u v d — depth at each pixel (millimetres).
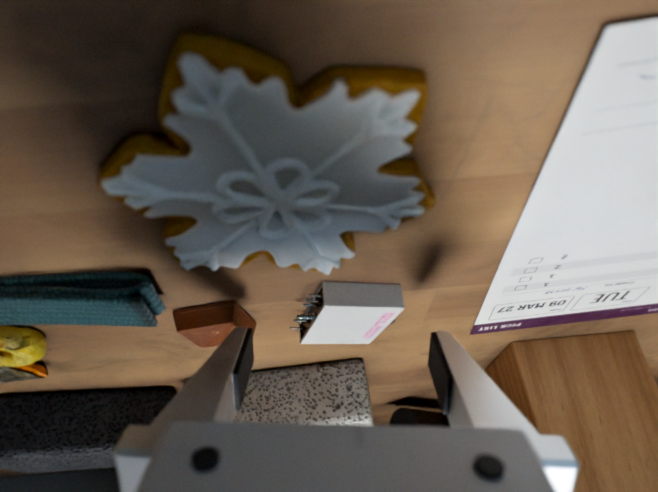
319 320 216
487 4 99
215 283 201
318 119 114
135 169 124
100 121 118
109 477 686
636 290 247
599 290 243
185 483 100
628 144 142
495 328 282
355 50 107
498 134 135
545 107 127
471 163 145
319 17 99
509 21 103
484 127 132
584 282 233
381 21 101
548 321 278
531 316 269
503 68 115
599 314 275
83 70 105
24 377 261
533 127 134
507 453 108
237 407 178
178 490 98
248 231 154
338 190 138
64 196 142
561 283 232
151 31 98
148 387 332
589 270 221
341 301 205
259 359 298
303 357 302
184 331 217
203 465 102
